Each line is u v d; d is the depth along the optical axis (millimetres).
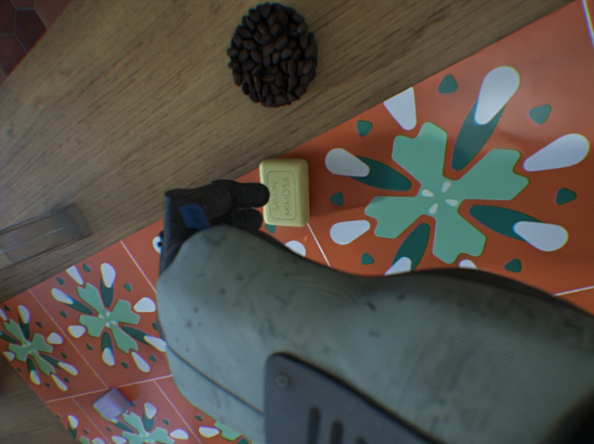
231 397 77
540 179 206
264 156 257
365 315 59
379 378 54
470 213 226
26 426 610
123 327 396
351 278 69
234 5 220
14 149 334
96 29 256
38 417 578
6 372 544
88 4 250
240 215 165
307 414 62
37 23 1141
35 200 355
